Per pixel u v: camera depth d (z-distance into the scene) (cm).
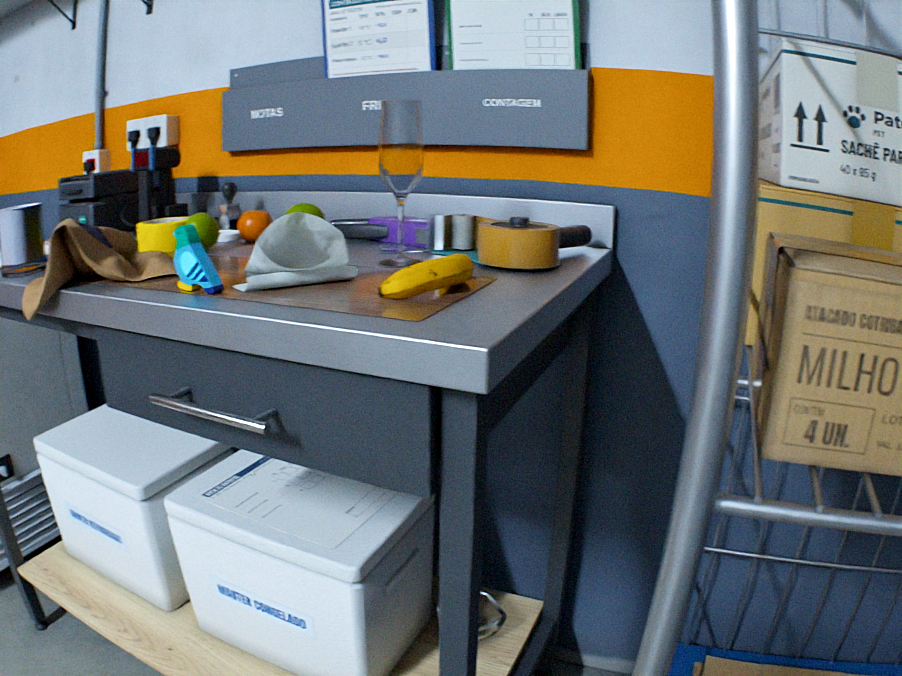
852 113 50.0
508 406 79.4
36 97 157.3
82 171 154.4
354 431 61.9
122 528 112.6
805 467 100.5
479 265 86.9
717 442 31.7
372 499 106.8
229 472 113.7
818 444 35.4
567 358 106.7
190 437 126.8
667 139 96.6
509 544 129.7
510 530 128.7
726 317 29.7
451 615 66.1
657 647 36.1
